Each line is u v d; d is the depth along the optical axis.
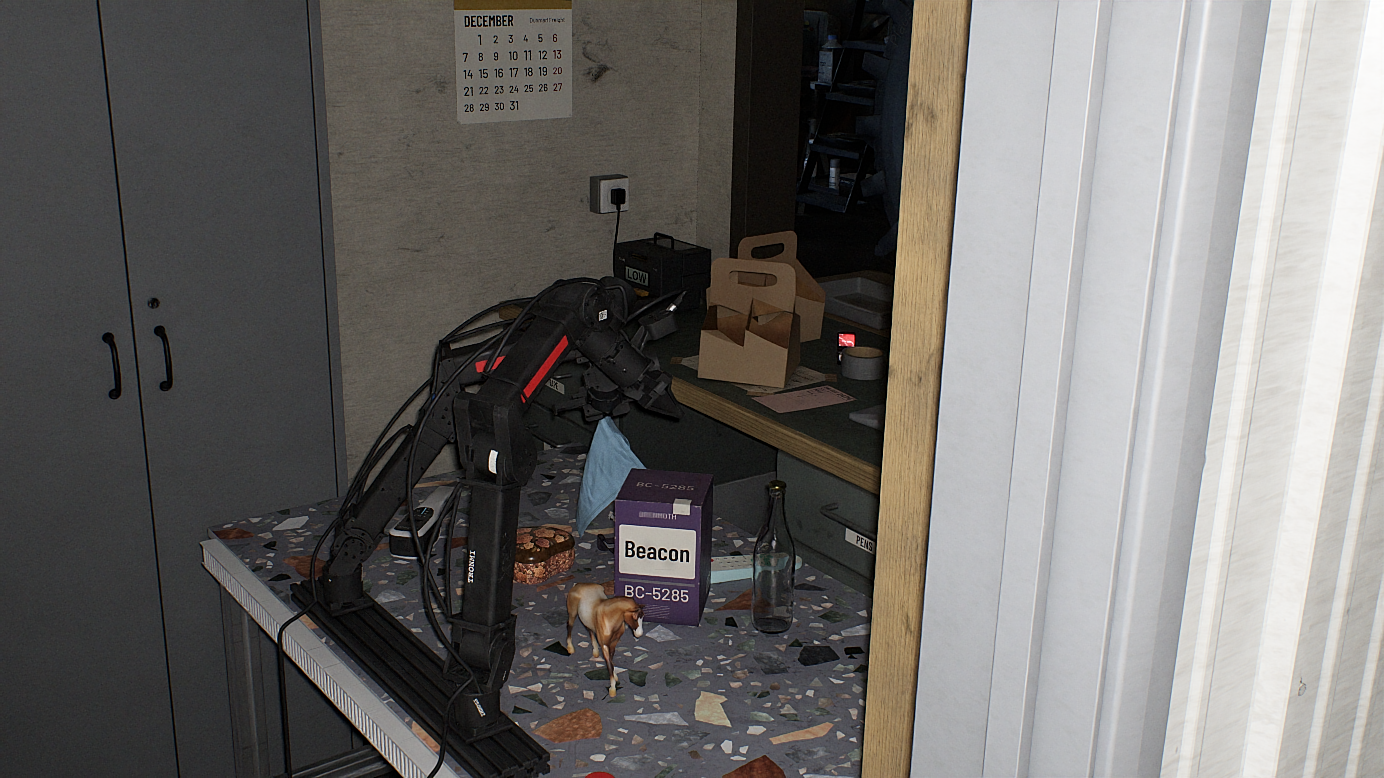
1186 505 0.815
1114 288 0.779
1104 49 0.755
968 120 0.846
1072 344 0.806
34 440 2.547
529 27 3.362
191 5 2.511
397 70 3.196
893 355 1.273
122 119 2.492
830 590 2.361
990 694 0.894
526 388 1.810
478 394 1.783
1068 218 0.782
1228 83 0.732
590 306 1.903
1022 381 0.829
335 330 2.836
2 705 2.639
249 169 2.648
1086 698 0.845
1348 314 0.871
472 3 3.259
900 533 1.305
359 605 2.195
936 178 1.194
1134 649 0.827
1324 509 0.914
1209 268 0.766
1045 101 0.797
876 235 9.129
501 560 1.822
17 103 2.387
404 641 2.099
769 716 1.974
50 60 2.400
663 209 3.738
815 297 3.234
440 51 3.245
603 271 3.676
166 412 2.676
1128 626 0.819
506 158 3.419
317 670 2.108
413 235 3.326
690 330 3.285
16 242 2.443
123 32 2.456
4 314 2.461
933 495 0.925
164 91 2.522
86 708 2.736
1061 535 0.840
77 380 2.564
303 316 2.788
